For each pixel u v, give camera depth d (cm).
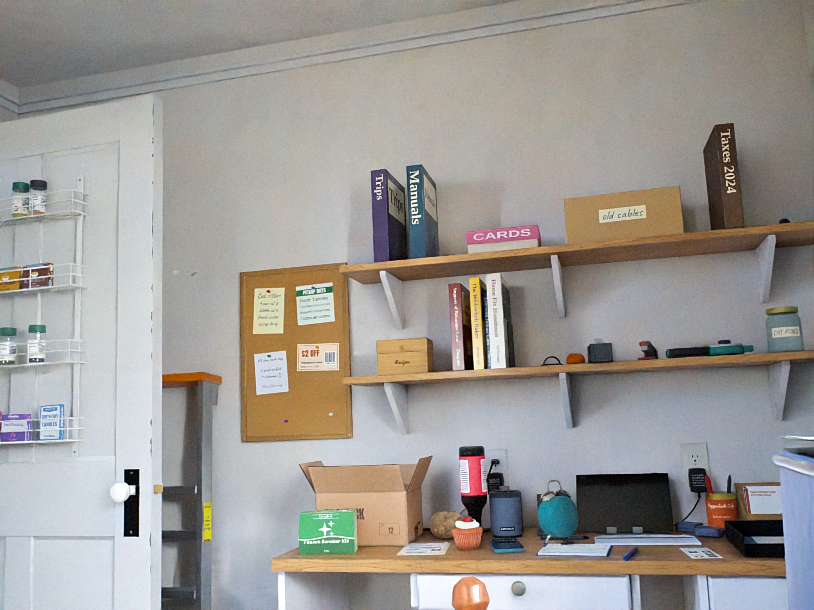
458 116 240.6
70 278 209.5
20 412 216.8
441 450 228.5
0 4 230.3
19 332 220.4
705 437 210.3
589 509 205.3
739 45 221.4
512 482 222.0
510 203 232.7
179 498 248.3
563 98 232.7
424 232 216.1
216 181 259.8
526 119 234.8
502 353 206.8
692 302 215.7
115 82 275.5
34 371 217.1
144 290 209.8
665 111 224.4
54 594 207.4
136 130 217.2
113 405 209.5
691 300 215.8
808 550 48.0
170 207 263.1
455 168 238.6
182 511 247.4
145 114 217.0
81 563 206.2
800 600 49.8
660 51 227.0
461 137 239.4
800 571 49.7
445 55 244.3
